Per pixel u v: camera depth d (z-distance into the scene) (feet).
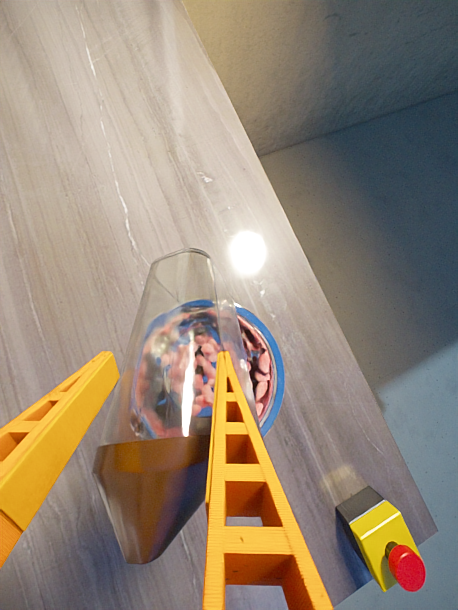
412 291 4.398
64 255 1.115
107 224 1.168
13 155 1.174
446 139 5.212
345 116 4.552
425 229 4.694
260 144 4.207
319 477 1.072
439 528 3.677
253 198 1.295
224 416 0.209
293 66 3.063
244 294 1.188
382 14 2.942
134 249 1.161
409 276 4.449
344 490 1.075
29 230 1.116
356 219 4.539
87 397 0.257
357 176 4.730
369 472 1.103
